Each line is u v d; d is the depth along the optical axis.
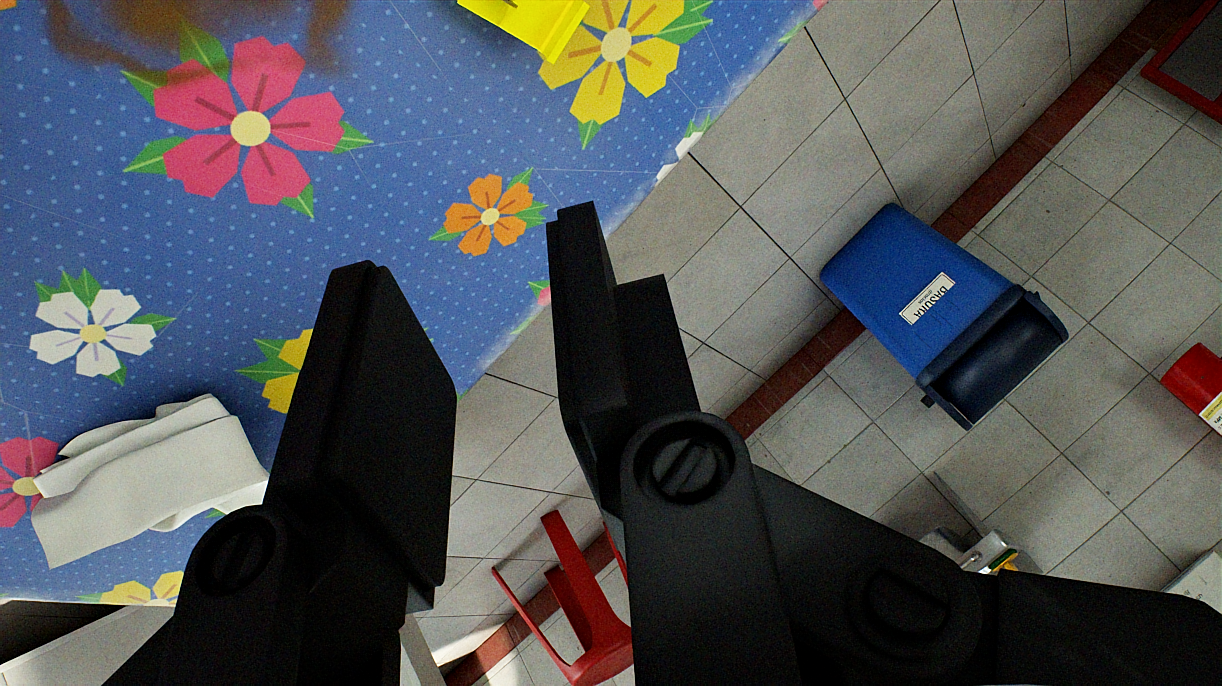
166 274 0.246
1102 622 0.052
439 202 0.284
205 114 0.216
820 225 1.825
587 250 0.086
